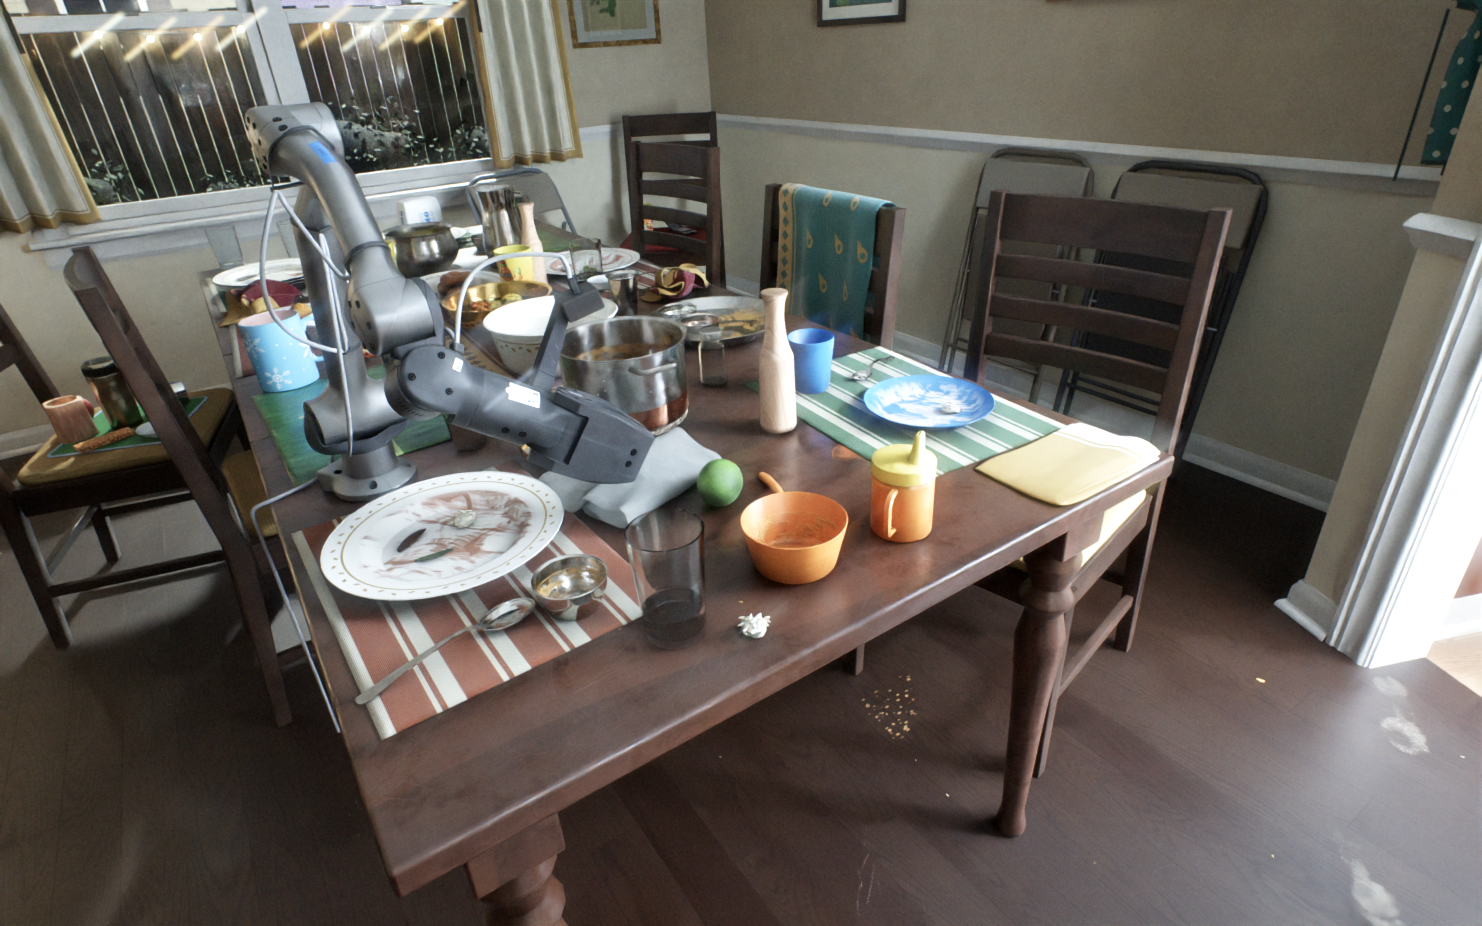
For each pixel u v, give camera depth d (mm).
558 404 847
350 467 1048
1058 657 1211
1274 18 2032
